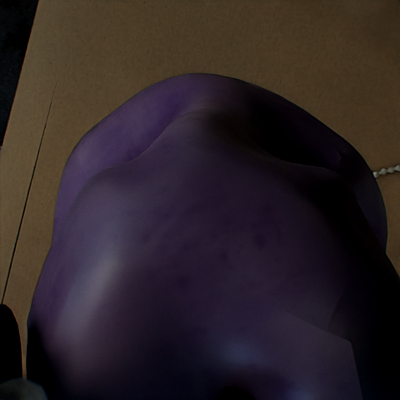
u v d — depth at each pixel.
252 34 0.419
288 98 0.424
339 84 0.420
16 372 0.120
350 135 0.424
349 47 0.416
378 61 0.416
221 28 0.420
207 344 0.107
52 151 0.439
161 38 0.423
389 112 0.421
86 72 0.430
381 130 0.423
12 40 1.329
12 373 0.116
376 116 0.422
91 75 0.430
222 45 0.422
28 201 0.445
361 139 0.424
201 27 0.421
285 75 0.422
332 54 0.418
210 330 0.106
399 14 0.411
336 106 0.422
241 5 0.417
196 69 0.425
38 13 0.438
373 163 0.426
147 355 0.107
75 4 0.424
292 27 0.417
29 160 0.442
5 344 0.115
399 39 0.413
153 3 0.420
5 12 1.321
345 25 0.414
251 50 0.421
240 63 0.422
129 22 0.423
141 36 0.424
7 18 1.323
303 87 0.422
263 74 0.422
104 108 0.432
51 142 0.438
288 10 0.415
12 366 0.119
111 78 0.429
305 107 0.424
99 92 0.431
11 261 0.453
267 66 0.422
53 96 0.434
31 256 0.451
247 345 0.105
